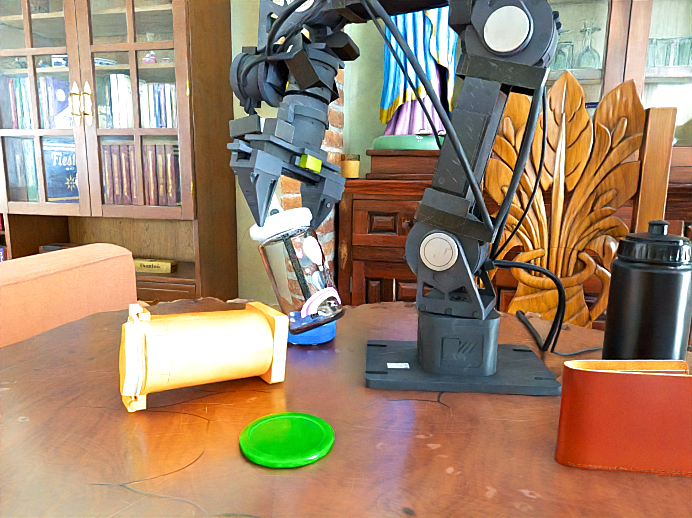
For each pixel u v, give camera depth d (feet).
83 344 2.164
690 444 1.252
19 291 3.513
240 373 1.713
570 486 1.224
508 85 1.770
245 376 1.752
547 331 2.405
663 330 1.630
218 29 6.716
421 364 1.845
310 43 2.038
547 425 1.517
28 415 1.544
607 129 3.731
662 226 1.667
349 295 6.050
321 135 1.997
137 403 1.559
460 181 1.702
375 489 1.205
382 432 1.466
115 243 8.082
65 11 6.275
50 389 1.725
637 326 1.662
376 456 1.344
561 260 3.957
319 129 1.975
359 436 1.443
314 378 1.839
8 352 2.063
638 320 1.658
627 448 1.272
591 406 1.263
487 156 1.833
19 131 6.734
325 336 2.177
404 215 5.720
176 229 7.787
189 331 1.598
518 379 1.766
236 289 7.684
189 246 7.785
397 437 1.440
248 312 1.782
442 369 1.801
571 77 3.716
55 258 3.989
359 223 5.856
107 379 1.811
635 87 3.627
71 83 6.428
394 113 6.000
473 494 1.190
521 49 1.557
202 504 1.145
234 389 1.740
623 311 1.695
